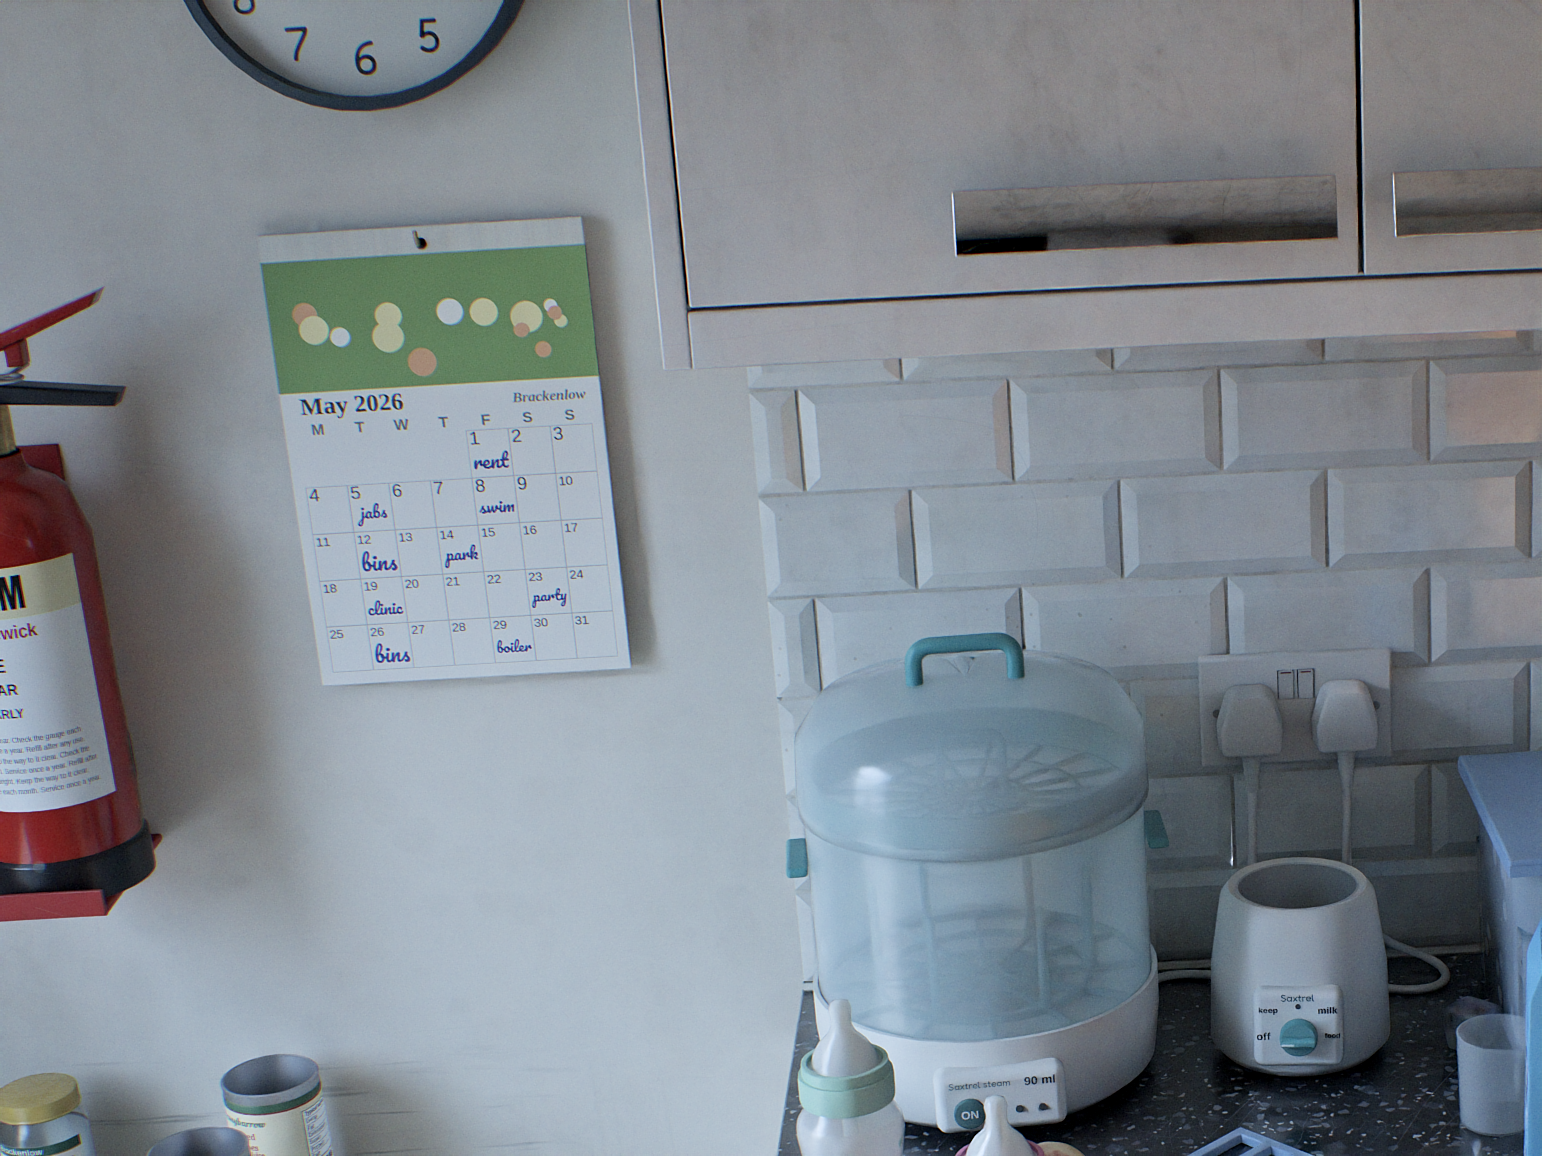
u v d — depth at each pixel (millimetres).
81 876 2018
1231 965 2035
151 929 2182
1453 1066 2064
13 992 2194
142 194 1968
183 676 2106
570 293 2002
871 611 2114
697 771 2162
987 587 2118
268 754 2134
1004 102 1676
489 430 2036
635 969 2221
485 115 1964
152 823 2149
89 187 1963
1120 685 2152
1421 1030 2121
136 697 2110
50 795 1991
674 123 1668
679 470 2071
